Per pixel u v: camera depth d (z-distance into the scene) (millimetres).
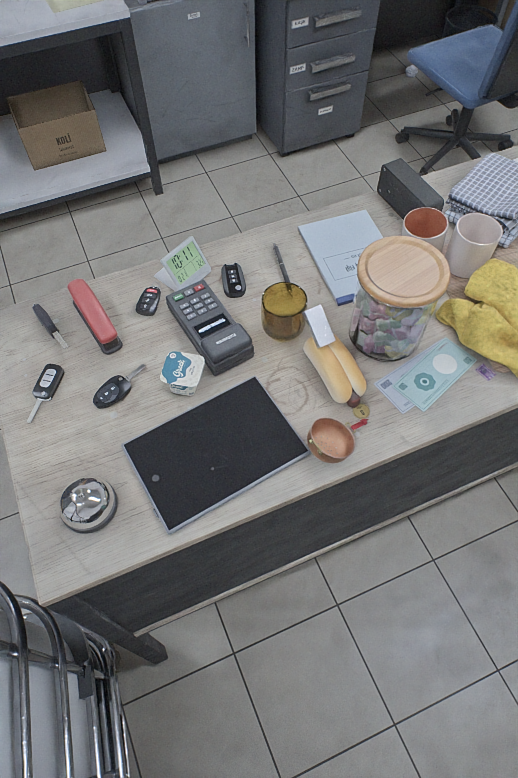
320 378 940
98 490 799
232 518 818
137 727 1501
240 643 1604
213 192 2589
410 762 1452
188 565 919
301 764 1453
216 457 859
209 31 2240
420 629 1616
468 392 922
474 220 1015
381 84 3011
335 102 2540
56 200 2400
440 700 1523
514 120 2833
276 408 901
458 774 1437
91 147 2459
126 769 1446
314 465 859
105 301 1033
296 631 1618
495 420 940
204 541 832
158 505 820
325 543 1209
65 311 1023
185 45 2247
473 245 969
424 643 1596
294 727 1496
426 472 1060
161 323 1005
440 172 1204
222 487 833
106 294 1042
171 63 2282
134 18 2093
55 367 940
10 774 843
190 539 804
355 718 1504
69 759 1015
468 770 1441
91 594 819
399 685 1543
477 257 990
